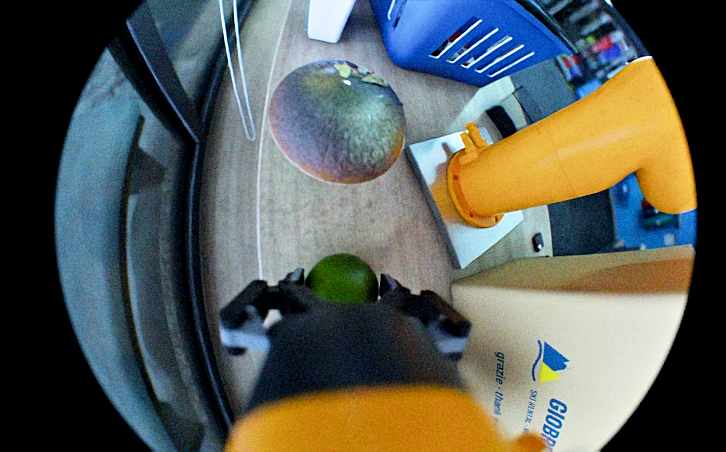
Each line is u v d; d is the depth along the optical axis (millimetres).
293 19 268
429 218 298
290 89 149
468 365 260
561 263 235
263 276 217
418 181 300
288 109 148
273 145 238
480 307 243
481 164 258
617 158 108
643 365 60
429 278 286
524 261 315
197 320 418
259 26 626
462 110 359
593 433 75
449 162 304
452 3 170
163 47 198
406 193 290
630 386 64
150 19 130
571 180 159
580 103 133
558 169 165
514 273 259
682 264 67
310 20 234
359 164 169
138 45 136
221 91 559
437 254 295
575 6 3192
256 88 604
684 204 75
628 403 59
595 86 3112
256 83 605
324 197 252
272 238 226
